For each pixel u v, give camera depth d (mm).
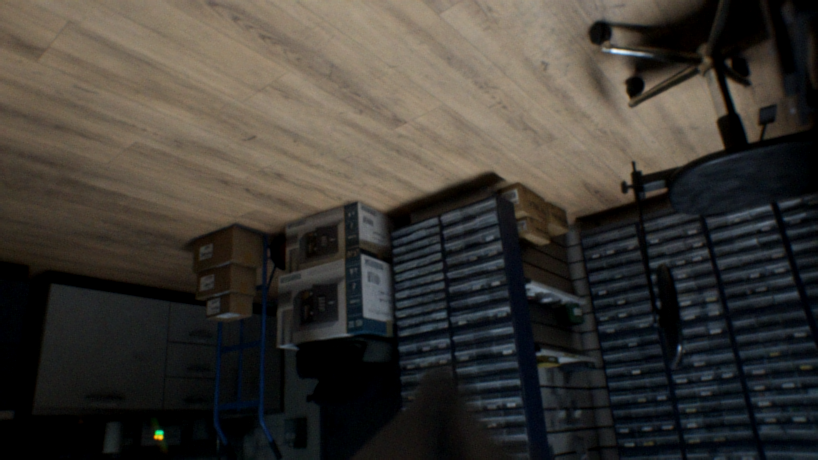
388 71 1760
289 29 1553
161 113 1902
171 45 1580
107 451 3518
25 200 2469
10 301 3125
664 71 1845
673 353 1266
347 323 2501
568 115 2080
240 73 1724
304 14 1501
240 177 2399
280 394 4542
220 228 2950
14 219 2660
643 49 1562
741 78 1714
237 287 2872
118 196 2500
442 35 1616
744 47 1524
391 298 2682
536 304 2724
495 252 2342
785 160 1328
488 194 2627
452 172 2478
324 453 4071
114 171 2273
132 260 3356
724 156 1295
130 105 1843
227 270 2878
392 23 1556
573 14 1563
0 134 1947
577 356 2602
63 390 3242
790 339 2318
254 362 4351
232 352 4221
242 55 1644
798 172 1405
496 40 1651
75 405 3272
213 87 1783
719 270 2562
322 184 2513
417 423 108
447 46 1663
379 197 2690
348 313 2512
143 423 3767
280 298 2778
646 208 2988
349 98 1887
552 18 1574
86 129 1960
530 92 1921
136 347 3661
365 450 97
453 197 2740
